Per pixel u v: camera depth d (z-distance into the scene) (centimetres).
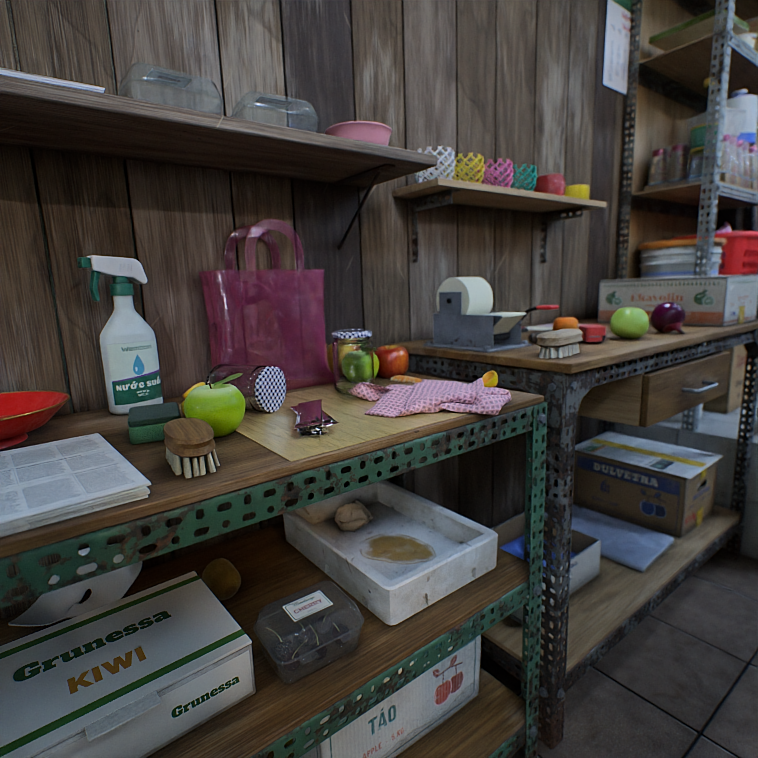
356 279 113.6
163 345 89.5
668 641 127.1
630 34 170.1
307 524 93.4
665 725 103.3
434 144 123.0
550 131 151.0
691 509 148.7
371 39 108.2
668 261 173.6
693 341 113.5
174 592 71.8
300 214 102.9
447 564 79.6
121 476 48.8
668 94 192.0
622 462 156.9
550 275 160.3
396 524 102.2
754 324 138.9
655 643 126.5
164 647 60.7
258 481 51.6
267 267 99.9
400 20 112.2
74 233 79.0
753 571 155.7
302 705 60.5
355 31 105.5
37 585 40.2
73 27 75.6
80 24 76.1
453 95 124.9
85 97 58.9
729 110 164.3
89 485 46.8
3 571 38.6
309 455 56.3
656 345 102.1
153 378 81.7
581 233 168.3
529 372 90.1
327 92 103.2
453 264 132.4
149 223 85.5
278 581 86.6
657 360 106.7
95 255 81.1
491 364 97.9
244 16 91.0
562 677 98.5
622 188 179.4
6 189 73.1
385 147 86.5
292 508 54.3
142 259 85.6
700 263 162.9
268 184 97.9
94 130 67.5
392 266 119.7
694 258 169.8
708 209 159.0
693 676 115.7
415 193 113.3
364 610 78.0
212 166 88.9
